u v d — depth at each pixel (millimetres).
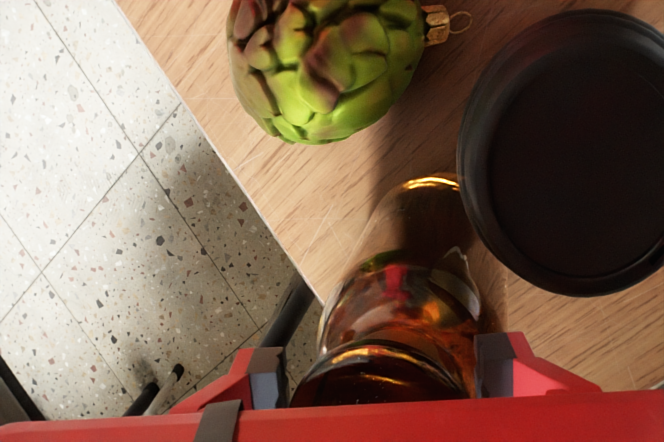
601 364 271
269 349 177
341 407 129
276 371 165
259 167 292
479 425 117
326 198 287
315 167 284
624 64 138
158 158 1183
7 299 1410
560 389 141
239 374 164
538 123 149
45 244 1329
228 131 292
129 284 1292
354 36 201
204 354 1288
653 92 139
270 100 209
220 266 1212
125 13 290
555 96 146
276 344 767
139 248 1258
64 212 1288
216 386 159
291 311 834
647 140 142
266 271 1185
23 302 1398
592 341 269
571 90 145
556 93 146
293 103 207
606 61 139
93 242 1288
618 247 150
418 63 257
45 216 1306
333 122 217
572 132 147
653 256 161
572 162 149
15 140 1271
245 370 167
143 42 291
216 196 1169
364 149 274
